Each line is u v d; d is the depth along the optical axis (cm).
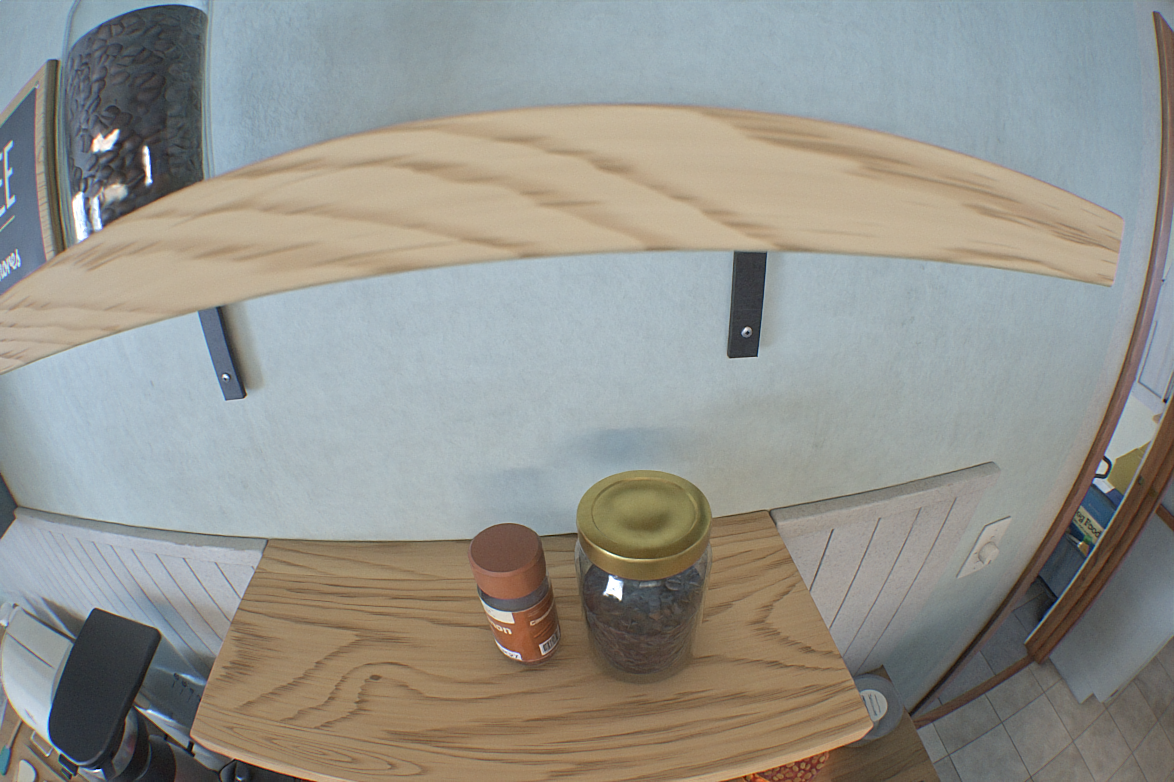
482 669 29.0
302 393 31.9
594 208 7.2
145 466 32.1
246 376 30.4
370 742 22.5
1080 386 45.2
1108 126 27.6
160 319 6.5
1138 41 20.7
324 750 21.0
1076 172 30.4
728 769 22.3
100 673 24.6
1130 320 41.7
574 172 6.9
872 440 41.9
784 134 6.9
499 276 30.4
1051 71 25.0
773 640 30.9
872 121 27.9
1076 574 118.5
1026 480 51.8
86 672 23.3
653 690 27.9
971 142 28.9
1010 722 110.3
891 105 27.3
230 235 6.2
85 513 33.3
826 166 7.2
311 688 25.1
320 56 21.0
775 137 6.9
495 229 7.1
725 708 26.3
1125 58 22.6
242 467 34.1
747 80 26.0
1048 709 107.5
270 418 32.4
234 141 22.1
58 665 29.0
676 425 37.8
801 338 35.6
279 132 22.8
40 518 29.9
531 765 22.8
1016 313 37.6
